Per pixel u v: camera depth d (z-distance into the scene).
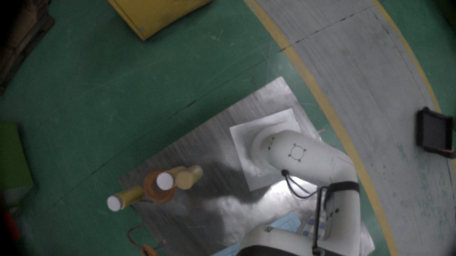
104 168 1.446
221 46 1.501
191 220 0.648
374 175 1.453
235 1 1.525
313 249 0.238
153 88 1.481
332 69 1.497
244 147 0.650
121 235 1.416
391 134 1.472
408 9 1.551
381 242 1.419
